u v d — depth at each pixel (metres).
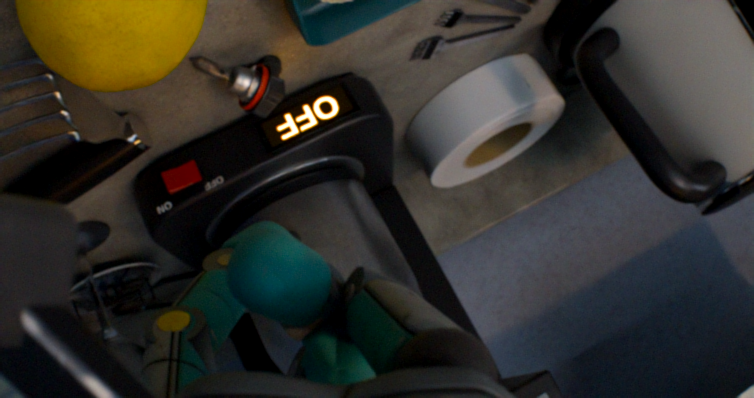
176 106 0.385
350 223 0.441
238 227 0.445
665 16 0.467
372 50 0.442
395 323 0.121
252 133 0.423
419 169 0.741
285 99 0.445
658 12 0.469
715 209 0.485
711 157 0.465
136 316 0.700
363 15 0.355
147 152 0.415
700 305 0.716
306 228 0.430
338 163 0.468
